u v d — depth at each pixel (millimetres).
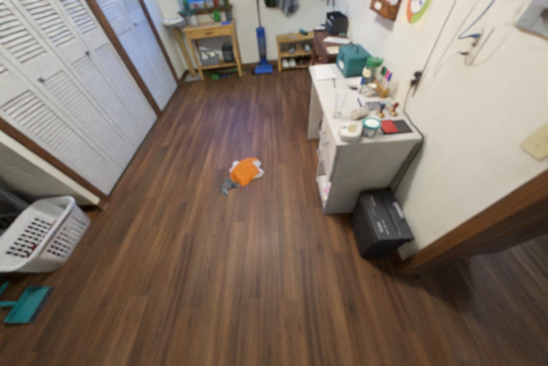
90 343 1159
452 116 798
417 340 1032
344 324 1103
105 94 1934
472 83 708
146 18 2633
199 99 2991
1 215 1611
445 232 870
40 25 1436
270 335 1103
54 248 1412
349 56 1308
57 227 1429
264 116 2523
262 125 2401
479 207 711
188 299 1258
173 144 2327
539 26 512
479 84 684
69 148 1574
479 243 806
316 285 1240
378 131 997
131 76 2294
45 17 1473
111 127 1980
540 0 486
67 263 1494
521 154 577
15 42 1287
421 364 974
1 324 1269
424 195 985
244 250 1427
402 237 1026
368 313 1124
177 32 2970
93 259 1494
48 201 1594
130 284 1351
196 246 1483
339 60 1461
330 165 1144
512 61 585
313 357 1028
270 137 2236
